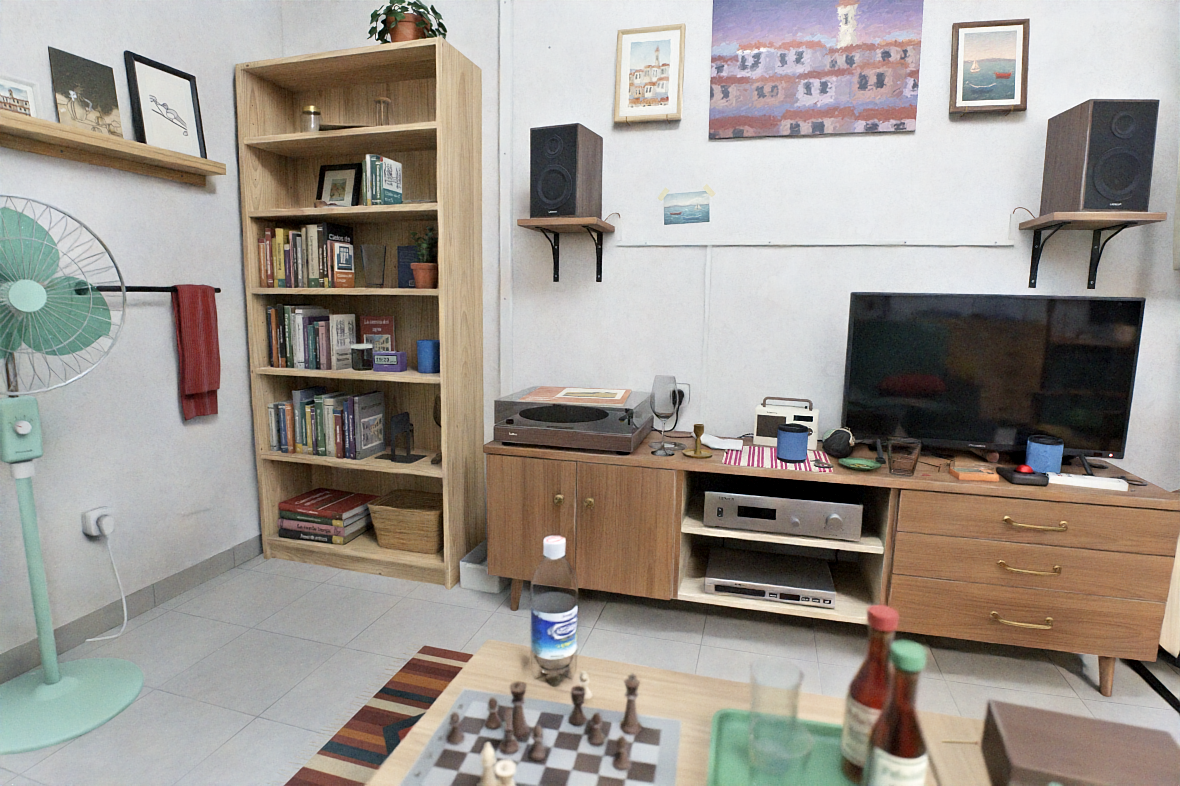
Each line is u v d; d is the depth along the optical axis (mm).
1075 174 1571
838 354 1990
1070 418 1659
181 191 2008
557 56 2101
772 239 1996
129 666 1635
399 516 2445
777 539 1736
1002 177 1795
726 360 2089
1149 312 1738
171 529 2043
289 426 2305
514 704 815
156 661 1690
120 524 1868
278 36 2359
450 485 2132
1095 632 1517
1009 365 1688
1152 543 1456
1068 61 1708
